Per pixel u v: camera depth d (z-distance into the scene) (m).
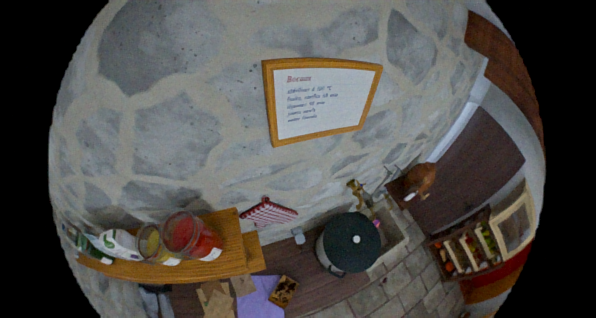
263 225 0.605
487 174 0.761
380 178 0.788
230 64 0.164
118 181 0.193
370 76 0.238
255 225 0.597
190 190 0.315
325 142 0.363
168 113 0.172
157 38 0.091
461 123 1.016
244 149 0.289
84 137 0.087
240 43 0.147
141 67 0.104
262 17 0.129
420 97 0.353
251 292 0.790
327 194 0.641
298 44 0.173
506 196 0.536
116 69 0.079
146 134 0.173
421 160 0.950
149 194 0.264
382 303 1.188
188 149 0.234
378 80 0.242
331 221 0.794
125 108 0.124
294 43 0.170
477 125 0.807
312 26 0.156
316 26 0.157
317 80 0.217
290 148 0.336
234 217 0.420
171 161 0.235
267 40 0.156
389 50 0.211
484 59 0.266
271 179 0.402
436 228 1.511
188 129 0.207
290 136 0.294
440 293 1.037
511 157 0.431
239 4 0.107
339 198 0.755
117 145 0.149
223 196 0.383
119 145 0.152
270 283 0.848
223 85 0.182
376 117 0.357
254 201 0.462
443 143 1.327
